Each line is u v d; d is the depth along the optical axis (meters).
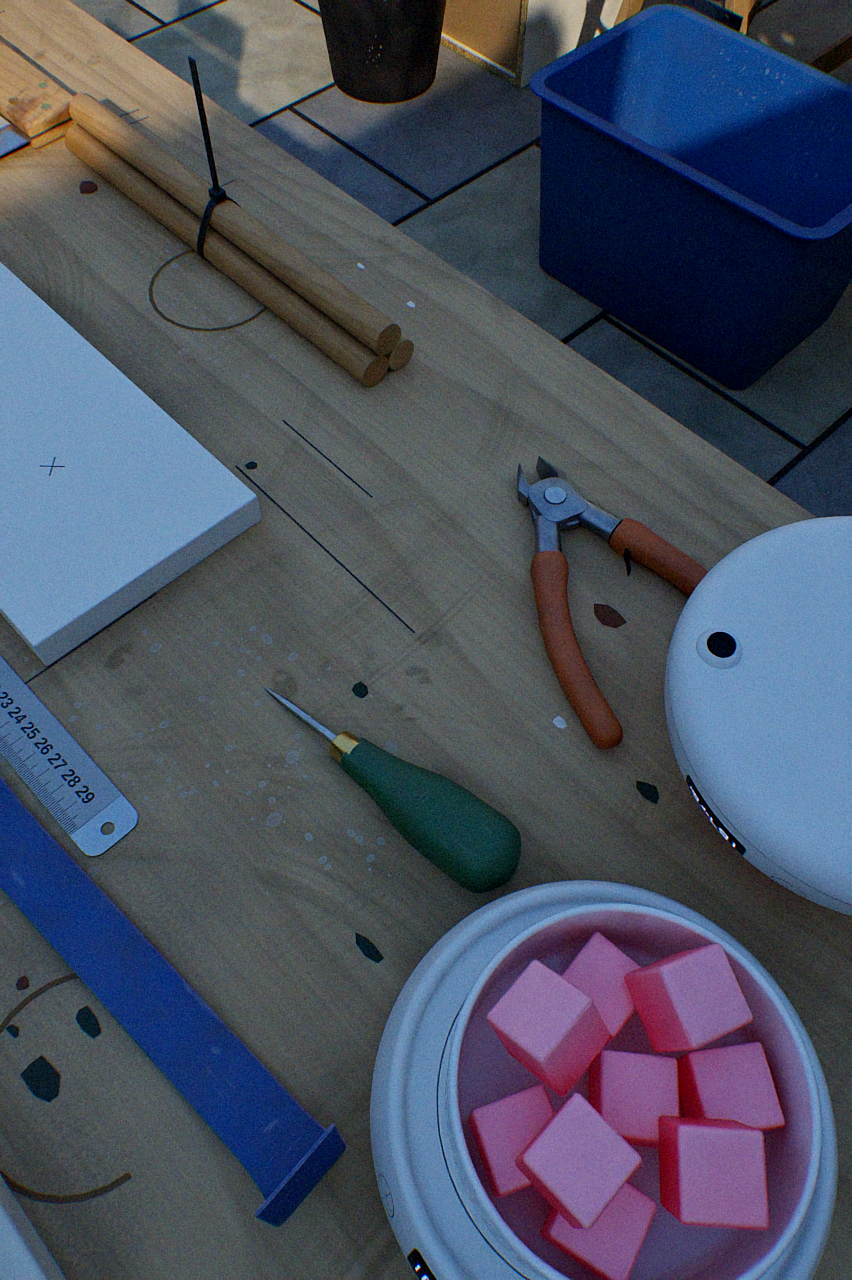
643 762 0.401
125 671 0.421
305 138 2.089
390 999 0.351
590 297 1.817
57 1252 0.310
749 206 1.417
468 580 0.447
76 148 0.598
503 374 0.517
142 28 2.312
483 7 2.151
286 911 0.367
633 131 1.851
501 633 0.433
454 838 0.355
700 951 0.278
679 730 0.323
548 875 0.375
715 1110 0.276
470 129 2.114
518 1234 0.280
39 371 0.489
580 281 1.808
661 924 0.295
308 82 2.202
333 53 2.109
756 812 0.303
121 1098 0.333
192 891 0.371
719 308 1.601
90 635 0.428
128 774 0.396
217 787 0.393
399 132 2.105
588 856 0.380
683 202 1.515
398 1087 0.299
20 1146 0.326
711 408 1.687
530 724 0.409
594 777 0.397
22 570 0.426
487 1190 0.285
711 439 1.649
